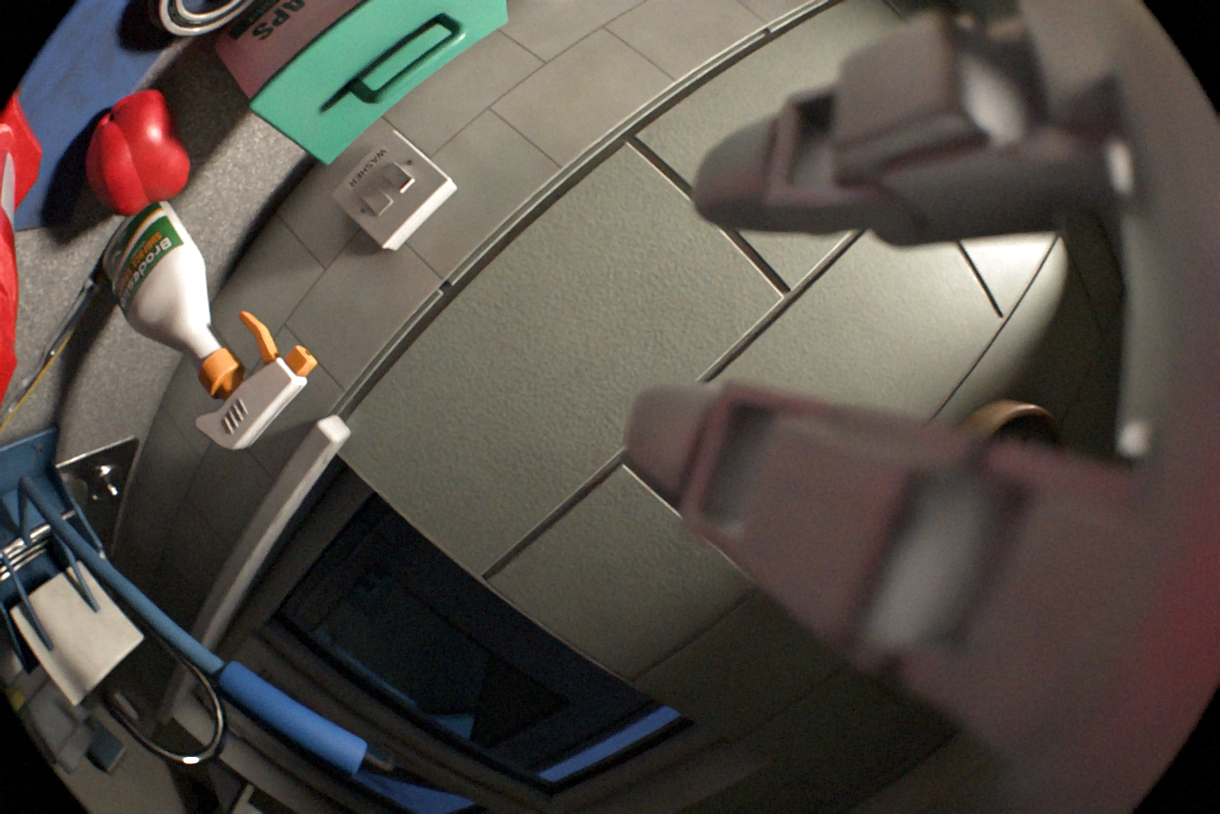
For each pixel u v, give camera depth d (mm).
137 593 160
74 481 315
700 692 530
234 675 165
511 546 478
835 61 398
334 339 425
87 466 307
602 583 491
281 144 320
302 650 641
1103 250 450
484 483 465
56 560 239
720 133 414
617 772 715
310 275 411
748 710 543
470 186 406
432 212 406
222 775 553
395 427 451
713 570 495
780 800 607
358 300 419
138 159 140
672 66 391
